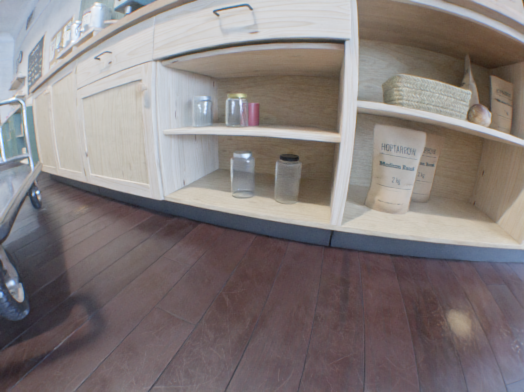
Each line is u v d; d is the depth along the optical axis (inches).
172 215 36.45
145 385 9.95
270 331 16.10
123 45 25.39
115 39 25.48
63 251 22.73
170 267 23.56
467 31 14.79
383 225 24.70
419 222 24.94
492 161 24.56
